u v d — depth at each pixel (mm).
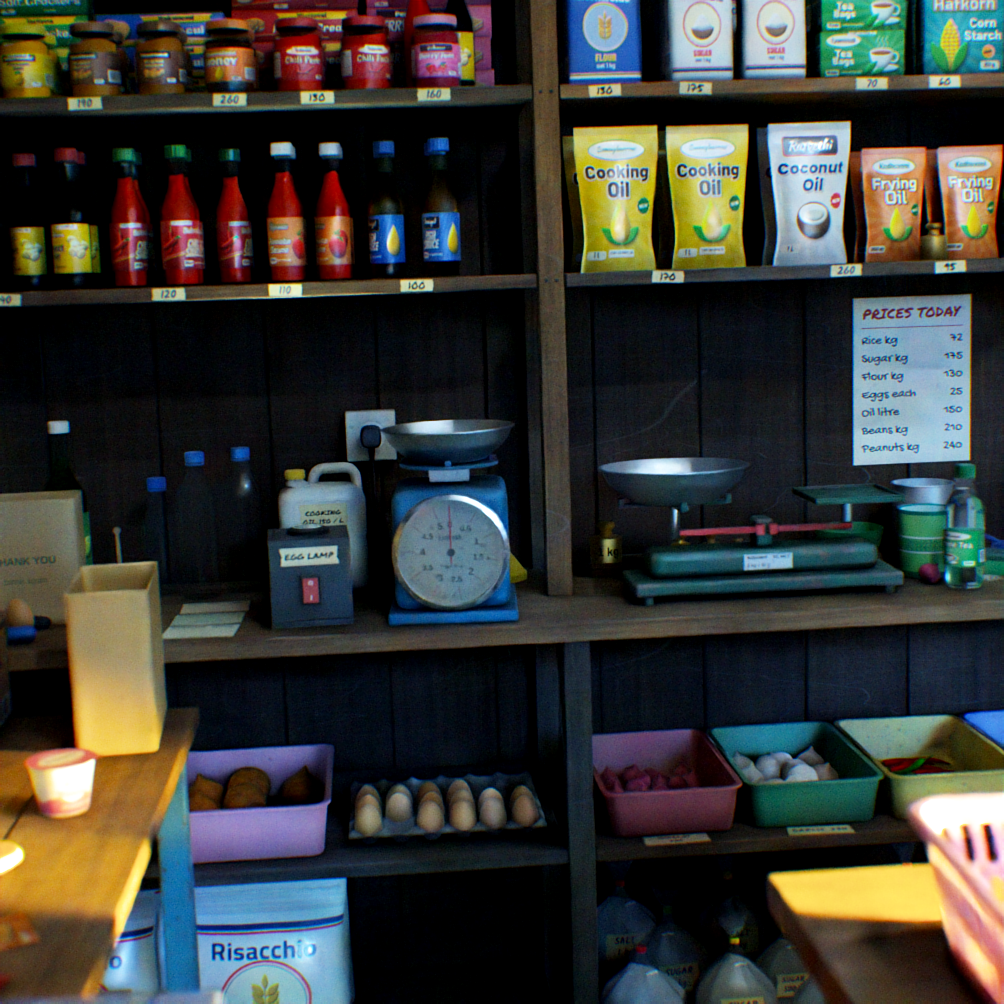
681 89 2351
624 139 2405
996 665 2805
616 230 2395
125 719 1888
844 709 2794
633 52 2432
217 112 2354
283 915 2372
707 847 2330
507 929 2800
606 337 2669
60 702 2678
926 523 2449
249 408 2637
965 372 2724
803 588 2359
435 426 2422
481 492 2260
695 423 2702
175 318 2607
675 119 2628
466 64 2446
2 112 2271
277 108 2329
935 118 2663
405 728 2735
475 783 2584
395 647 2238
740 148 2438
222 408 2633
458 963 2802
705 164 2428
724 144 2434
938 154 2511
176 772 1842
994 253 2537
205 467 2644
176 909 2072
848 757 2524
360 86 2337
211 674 2693
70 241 2335
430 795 2409
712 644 2758
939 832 1186
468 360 2657
